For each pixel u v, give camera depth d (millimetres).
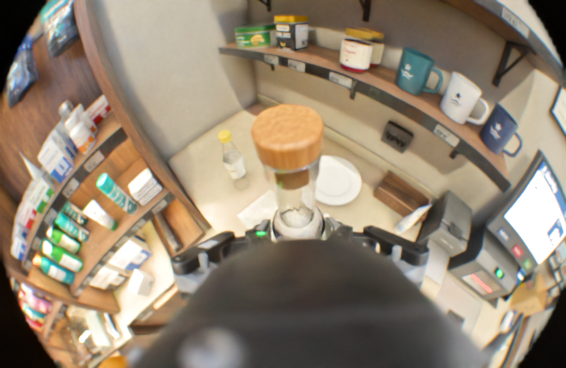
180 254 79
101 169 449
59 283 172
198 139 805
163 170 416
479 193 376
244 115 902
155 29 368
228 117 892
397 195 594
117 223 408
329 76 378
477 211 405
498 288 216
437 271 358
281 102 862
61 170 183
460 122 259
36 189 111
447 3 156
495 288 228
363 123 616
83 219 372
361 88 343
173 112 636
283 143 69
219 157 728
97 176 441
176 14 385
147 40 373
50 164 148
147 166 555
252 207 590
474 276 304
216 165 703
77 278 257
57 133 165
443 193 506
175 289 582
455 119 262
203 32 515
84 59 210
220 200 607
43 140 175
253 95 932
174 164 715
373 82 337
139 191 416
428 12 219
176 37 450
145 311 484
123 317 419
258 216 571
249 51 490
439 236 387
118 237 384
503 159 207
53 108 179
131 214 429
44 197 139
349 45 313
